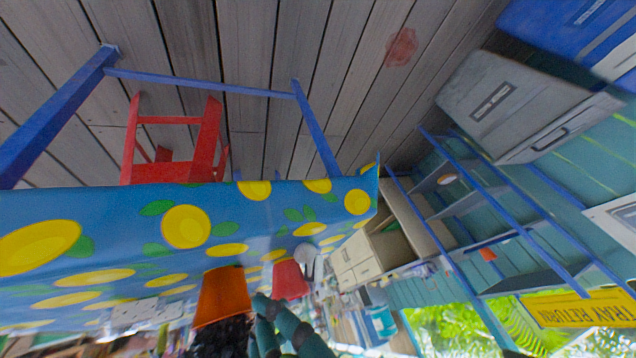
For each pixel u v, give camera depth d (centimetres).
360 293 249.9
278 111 96.1
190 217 29.4
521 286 98.9
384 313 220.6
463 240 158.6
